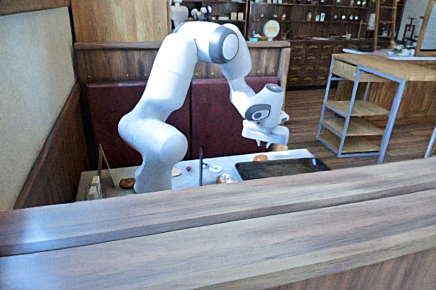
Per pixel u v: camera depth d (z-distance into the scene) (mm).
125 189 1212
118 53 1526
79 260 244
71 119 1321
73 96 1318
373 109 3131
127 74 1580
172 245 262
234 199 324
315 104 4842
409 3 5567
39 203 775
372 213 310
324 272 265
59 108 1126
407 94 3877
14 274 228
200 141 1792
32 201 669
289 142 3477
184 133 1742
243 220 294
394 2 5274
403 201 330
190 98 1695
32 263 239
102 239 272
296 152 1558
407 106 3977
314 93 5446
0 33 618
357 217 303
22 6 632
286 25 5380
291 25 5237
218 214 301
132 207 308
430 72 2431
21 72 737
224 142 1839
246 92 1203
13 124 657
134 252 253
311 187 351
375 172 387
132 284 225
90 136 1669
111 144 1657
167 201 318
